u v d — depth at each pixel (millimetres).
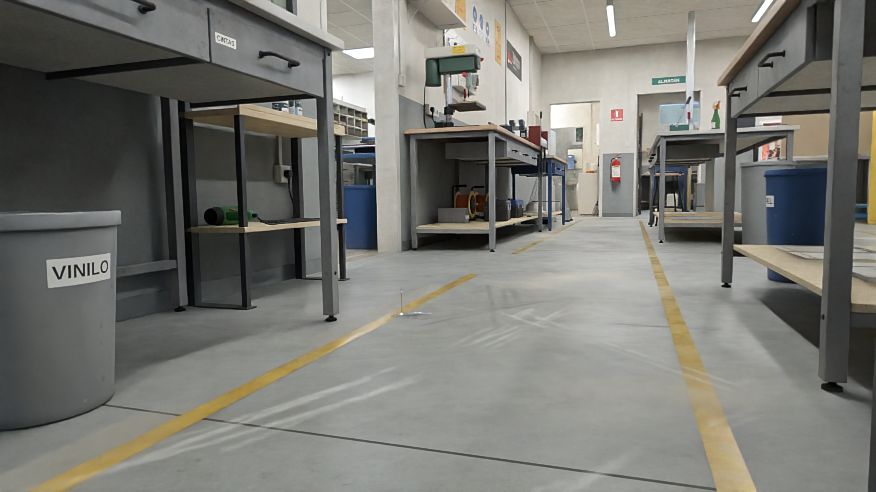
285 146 2788
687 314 1879
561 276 2804
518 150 4857
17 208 1574
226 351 1498
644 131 14627
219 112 2031
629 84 10094
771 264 1745
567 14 8225
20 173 1581
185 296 2060
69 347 1032
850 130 1083
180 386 1221
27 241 967
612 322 1776
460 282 2649
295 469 838
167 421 1028
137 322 1873
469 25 5883
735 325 1713
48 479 818
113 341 1149
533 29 8942
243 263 2062
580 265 3233
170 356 1458
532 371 1291
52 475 830
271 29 1508
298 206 2809
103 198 1831
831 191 1106
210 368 1349
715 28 9025
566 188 15381
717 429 958
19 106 1576
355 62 10894
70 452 906
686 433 945
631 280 2641
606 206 10397
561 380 1225
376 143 4129
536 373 1276
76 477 822
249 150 2526
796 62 1327
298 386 1210
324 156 1798
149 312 2004
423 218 4660
